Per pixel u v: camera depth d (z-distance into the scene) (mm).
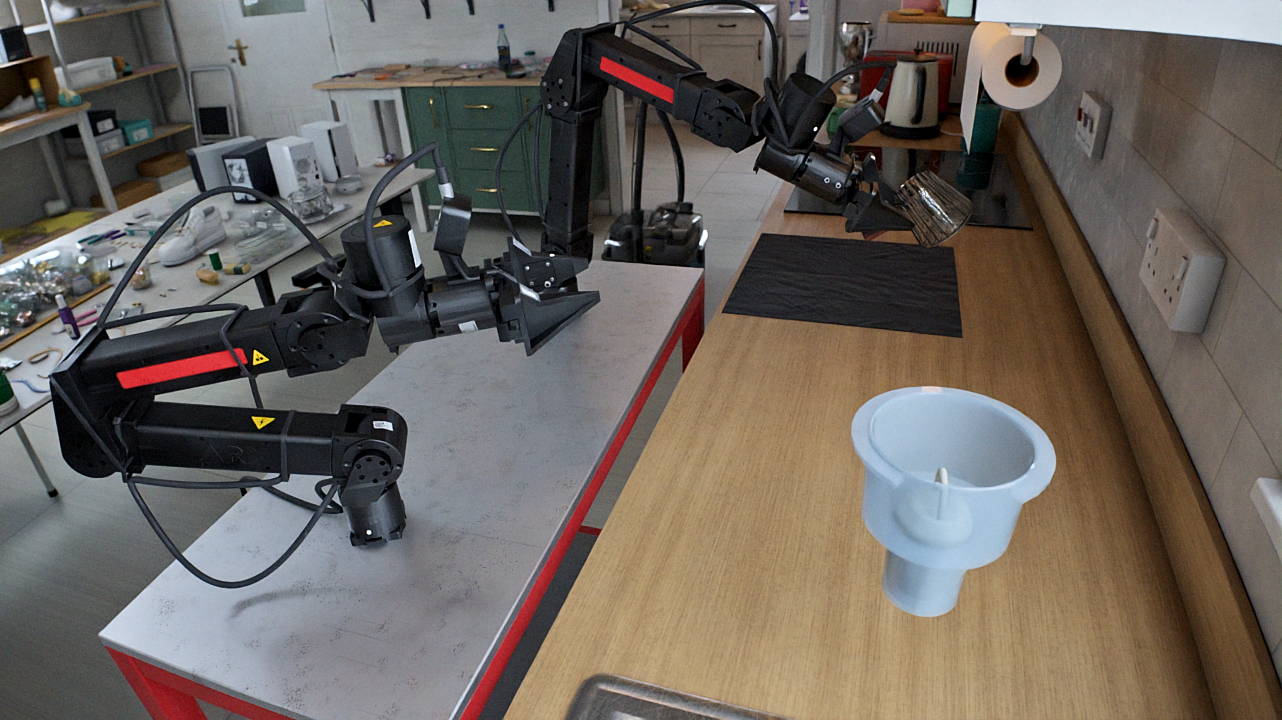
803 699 616
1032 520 781
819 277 1339
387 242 633
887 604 698
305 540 798
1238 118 681
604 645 675
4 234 4000
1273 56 607
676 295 1284
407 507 838
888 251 1428
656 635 682
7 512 2259
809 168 876
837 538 777
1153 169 928
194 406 719
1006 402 974
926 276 1322
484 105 3757
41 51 4208
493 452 920
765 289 1307
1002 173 1816
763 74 5831
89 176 4680
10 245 3910
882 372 1054
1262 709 490
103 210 4336
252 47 4624
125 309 1701
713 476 874
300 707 616
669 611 705
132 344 654
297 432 719
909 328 1159
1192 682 592
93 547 2110
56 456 2528
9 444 2606
